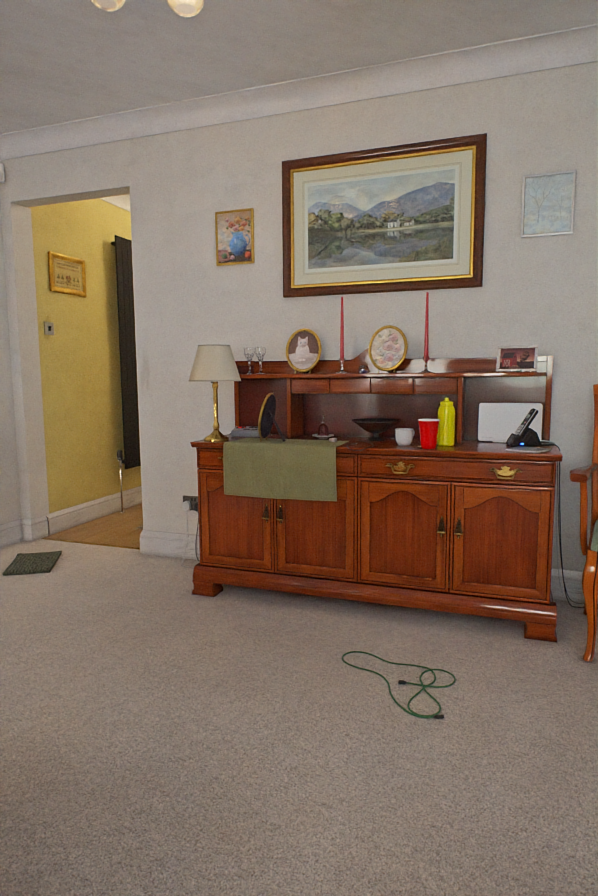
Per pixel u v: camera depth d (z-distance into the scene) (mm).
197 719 1865
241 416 3237
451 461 2461
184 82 2895
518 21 2414
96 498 4523
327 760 1662
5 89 2952
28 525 3890
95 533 4085
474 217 2751
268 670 2171
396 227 2881
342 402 3036
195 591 2920
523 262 2723
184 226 3275
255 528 2811
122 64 2724
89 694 2016
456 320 2851
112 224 4591
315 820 1438
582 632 2469
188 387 3385
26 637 2461
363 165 2899
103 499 4586
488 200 2741
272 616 2657
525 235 2690
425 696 1988
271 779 1585
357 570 2668
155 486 3539
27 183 3592
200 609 2742
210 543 2903
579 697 1975
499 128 2691
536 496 2365
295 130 3005
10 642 2416
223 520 2864
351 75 2818
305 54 2651
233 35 2498
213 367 2762
